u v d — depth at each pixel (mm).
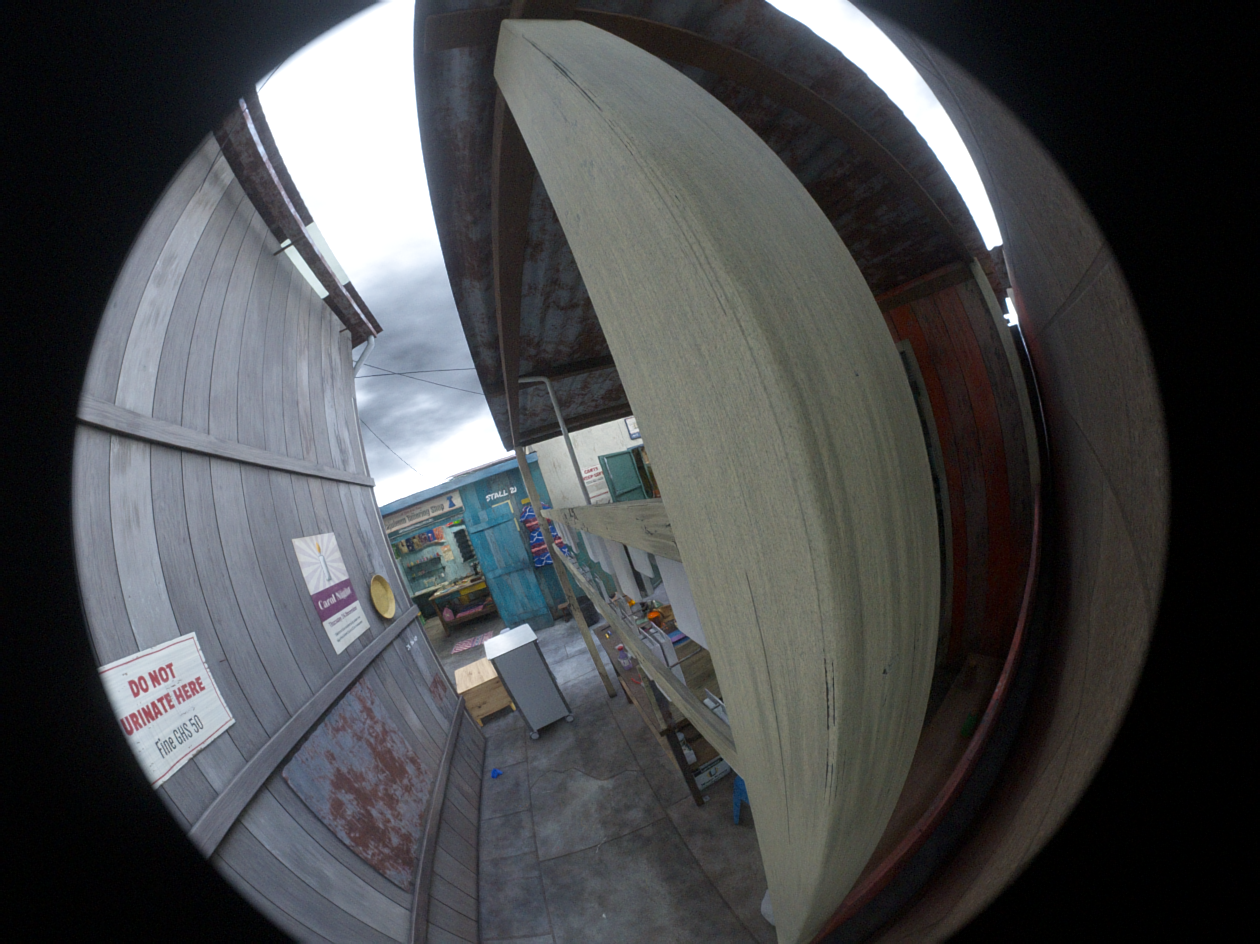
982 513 940
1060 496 594
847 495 55
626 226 70
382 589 1766
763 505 66
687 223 52
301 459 1203
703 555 99
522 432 2480
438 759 1384
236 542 616
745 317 52
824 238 63
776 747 86
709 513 88
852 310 62
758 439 60
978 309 654
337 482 1572
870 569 57
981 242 446
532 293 718
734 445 68
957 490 1067
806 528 55
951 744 556
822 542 54
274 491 927
